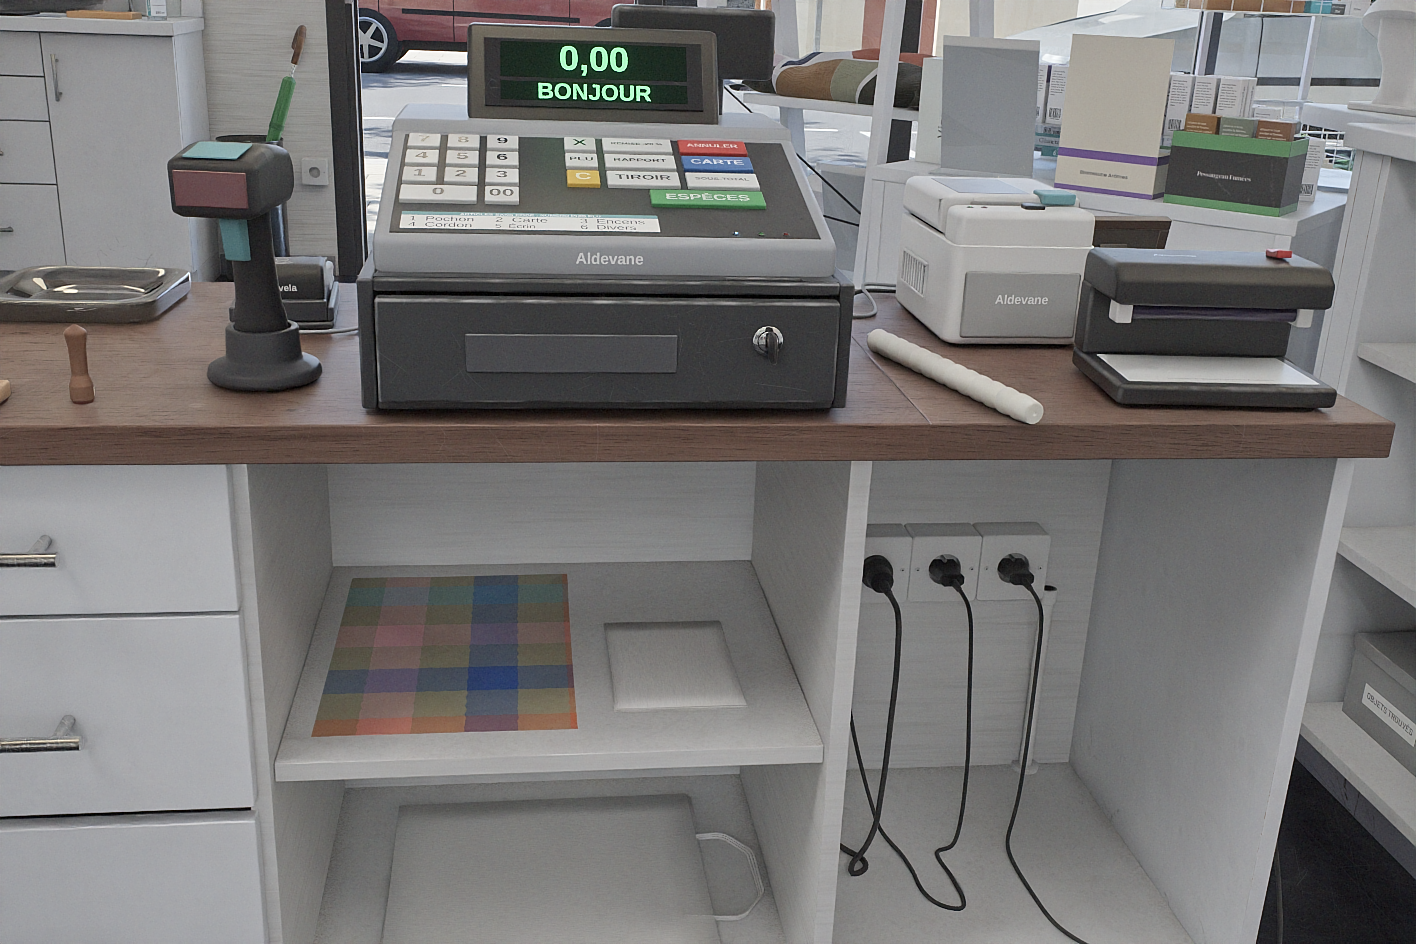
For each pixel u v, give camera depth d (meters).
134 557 1.081
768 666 1.397
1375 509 1.911
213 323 1.324
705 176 1.181
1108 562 1.679
